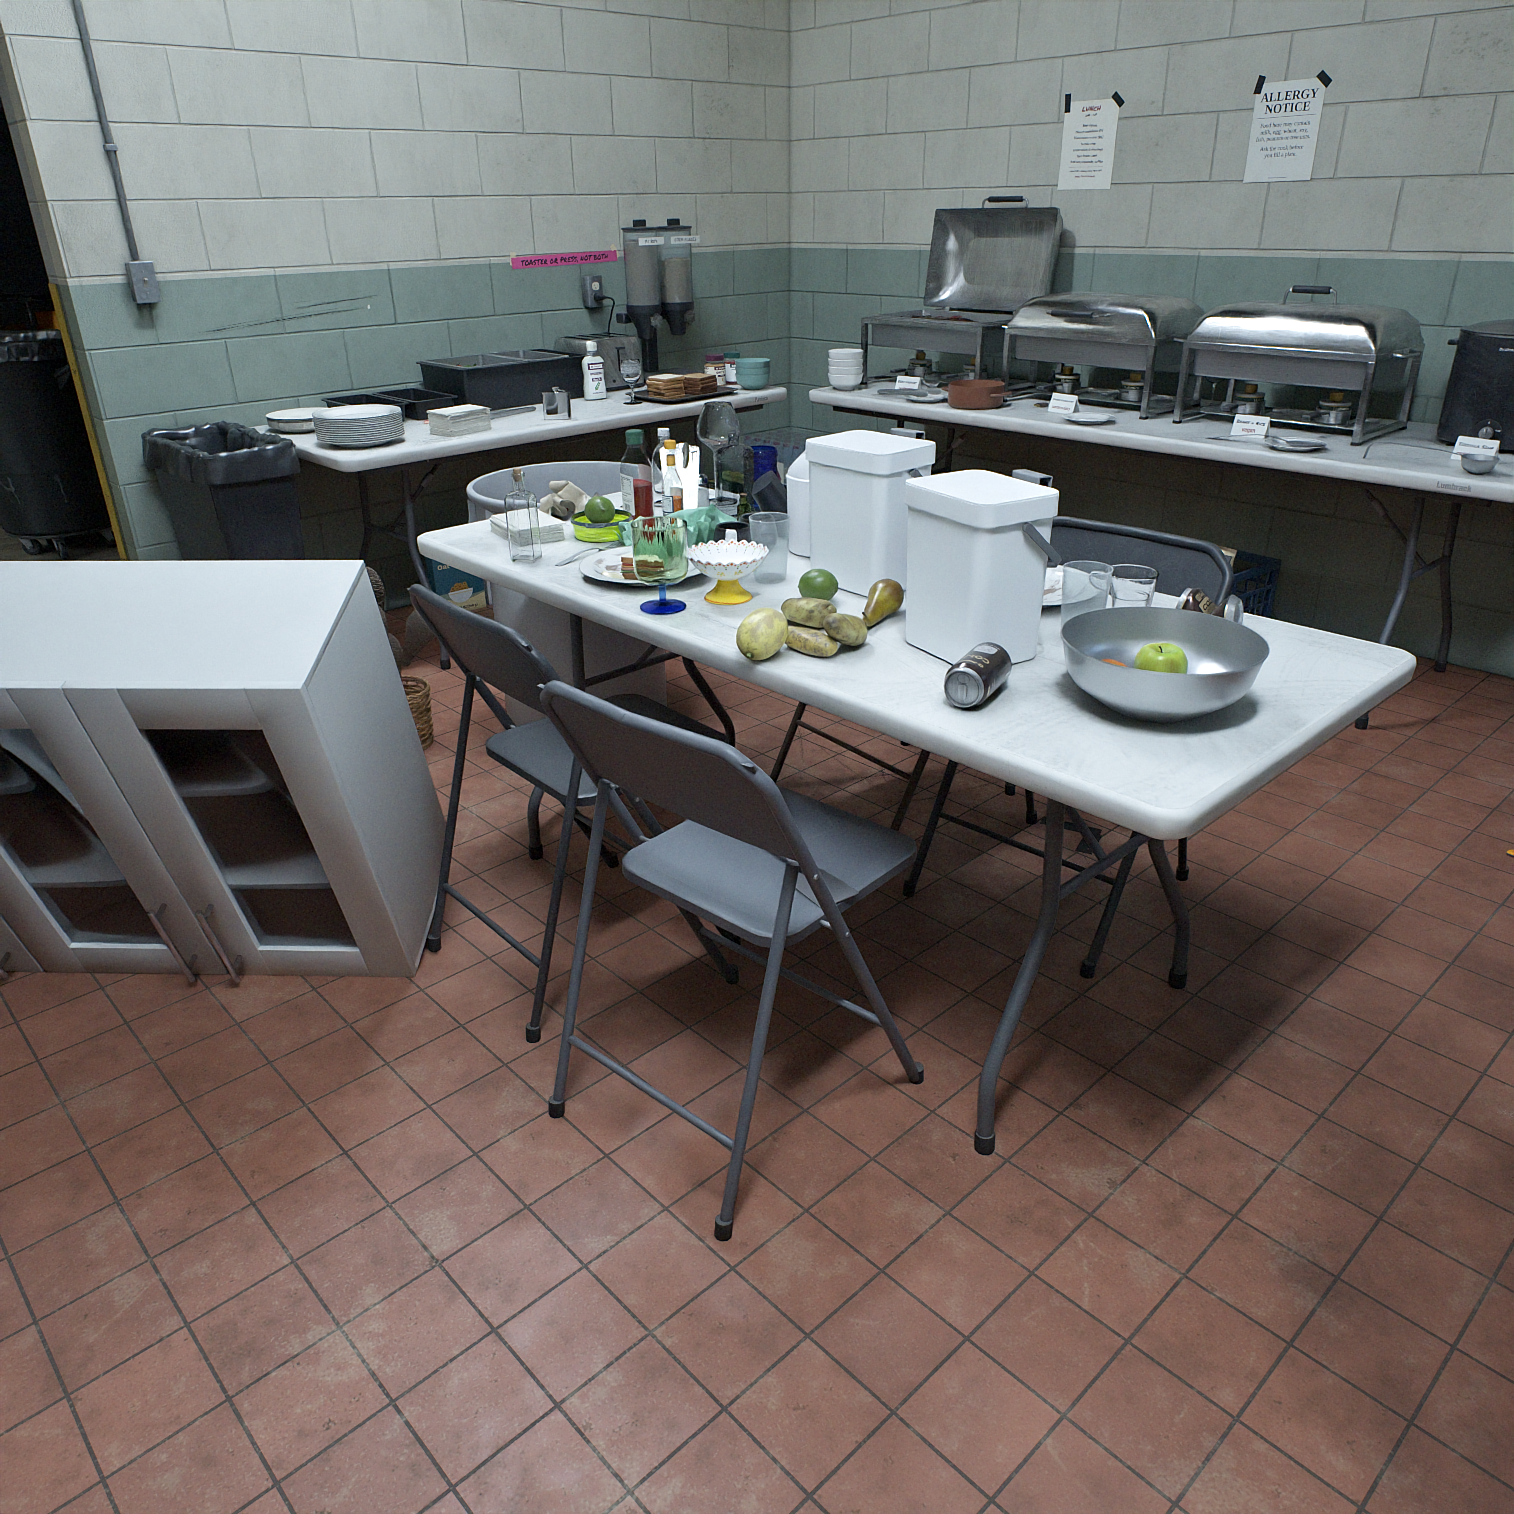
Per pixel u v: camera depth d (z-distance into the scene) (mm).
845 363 4276
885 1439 1428
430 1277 1656
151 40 3341
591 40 4262
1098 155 4055
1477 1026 2114
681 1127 1916
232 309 3709
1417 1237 1690
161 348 3604
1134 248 4065
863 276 4967
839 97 4773
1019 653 1761
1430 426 3492
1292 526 3962
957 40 4311
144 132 3398
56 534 5055
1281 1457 1400
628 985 2267
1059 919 2449
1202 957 2319
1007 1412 1457
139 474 3672
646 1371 1517
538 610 3082
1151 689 1482
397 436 3492
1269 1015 2152
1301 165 3596
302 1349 1554
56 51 3199
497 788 3044
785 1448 1420
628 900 2544
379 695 2104
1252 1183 1788
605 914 2495
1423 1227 1706
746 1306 1603
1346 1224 1714
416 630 3092
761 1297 1616
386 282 4020
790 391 5491
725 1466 1401
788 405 5511
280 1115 1957
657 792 1668
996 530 1640
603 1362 1529
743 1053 2080
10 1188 1820
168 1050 2114
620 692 3218
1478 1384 1481
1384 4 3313
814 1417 1455
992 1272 1647
